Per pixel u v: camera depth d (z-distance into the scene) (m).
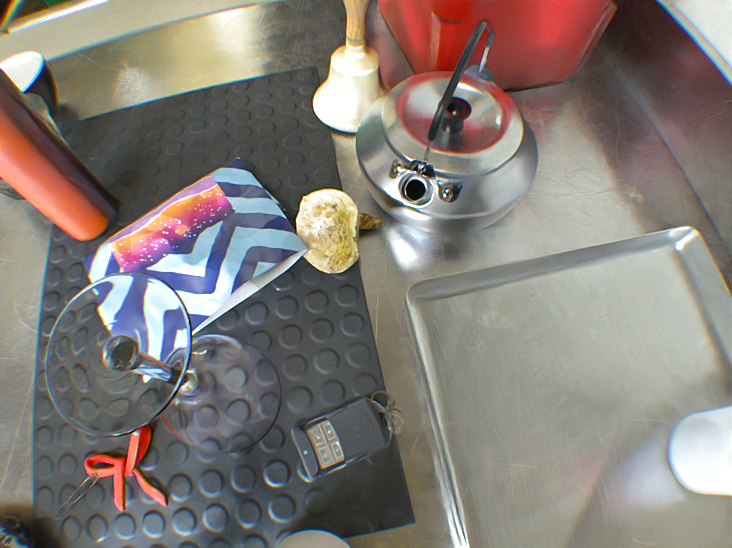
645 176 0.357
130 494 0.247
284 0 0.480
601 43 0.428
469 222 0.298
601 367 0.282
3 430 0.264
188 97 0.401
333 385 0.279
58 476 0.249
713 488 0.241
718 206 0.324
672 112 0.354
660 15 0.331
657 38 0.344
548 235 0.331
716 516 0.232
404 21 0.376
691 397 0.270
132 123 0.388
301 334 0.295
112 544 0.231
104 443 0.260
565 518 0.241
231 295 0.305
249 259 0.300
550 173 0.358
